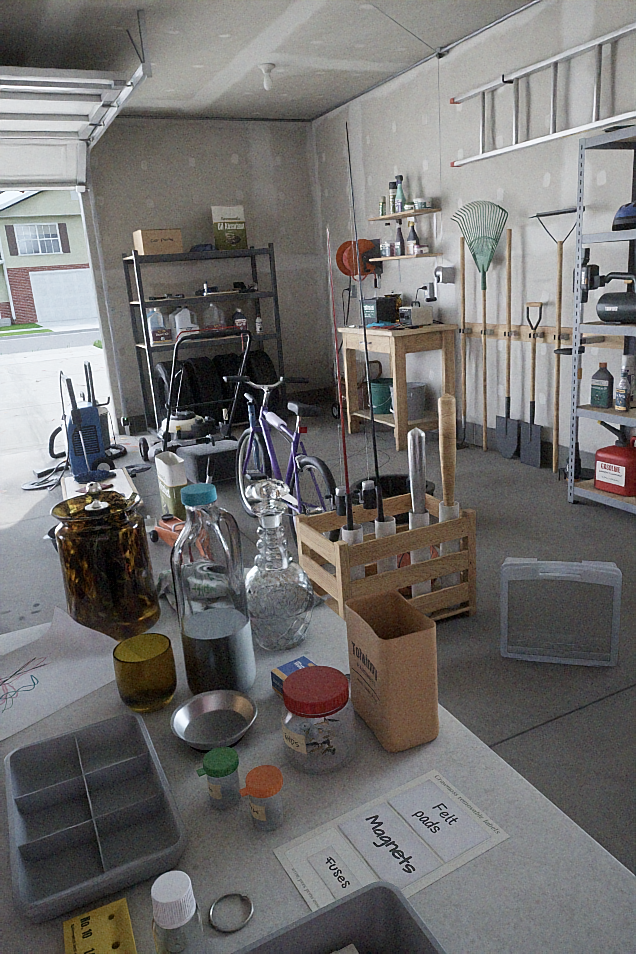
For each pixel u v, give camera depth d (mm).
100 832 716
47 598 3043
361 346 5248
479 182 4514
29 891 652
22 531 3926
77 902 633
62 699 969
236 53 4347
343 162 6021
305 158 6448
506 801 730
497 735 1955
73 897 622
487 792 744
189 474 4428
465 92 4476
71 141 5184
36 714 940
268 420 3535
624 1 3355
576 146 3767
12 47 3949
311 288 6762
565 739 1919
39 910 610
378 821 714
